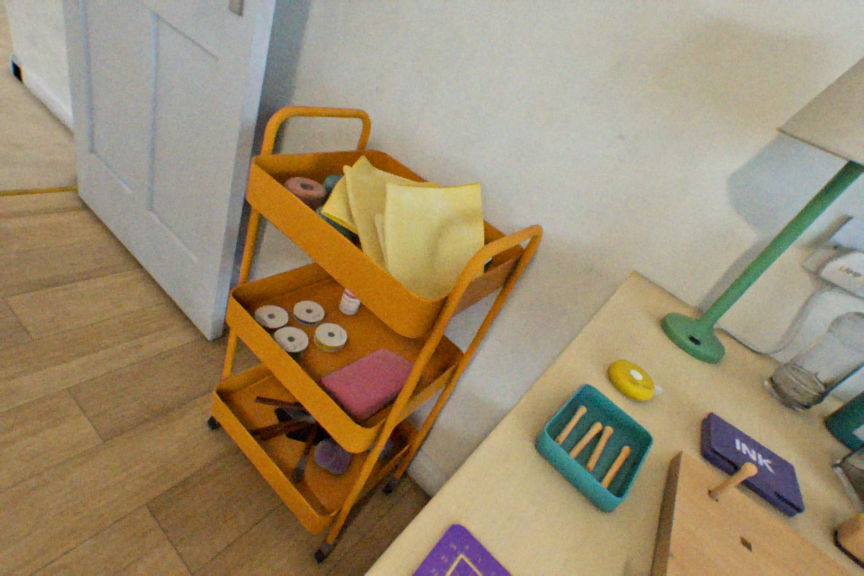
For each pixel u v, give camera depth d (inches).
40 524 34.90
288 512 41.67
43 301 50.08
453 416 44.03
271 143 29.44
